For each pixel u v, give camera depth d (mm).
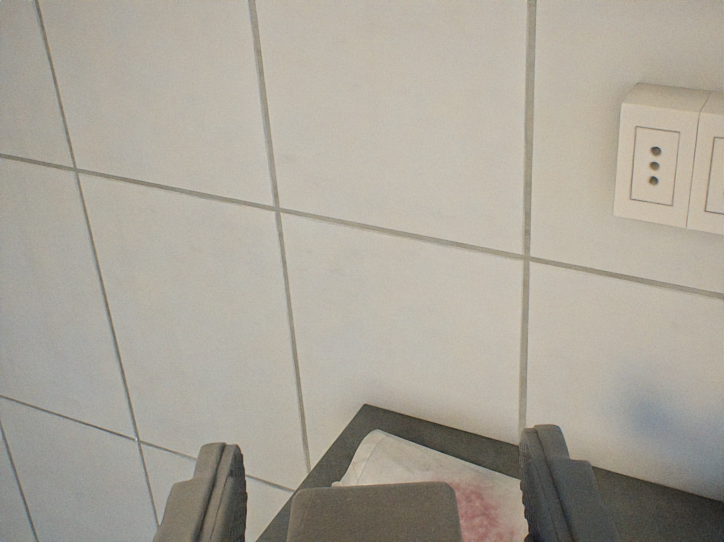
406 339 813
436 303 781
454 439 823
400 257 775
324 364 870
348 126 736
